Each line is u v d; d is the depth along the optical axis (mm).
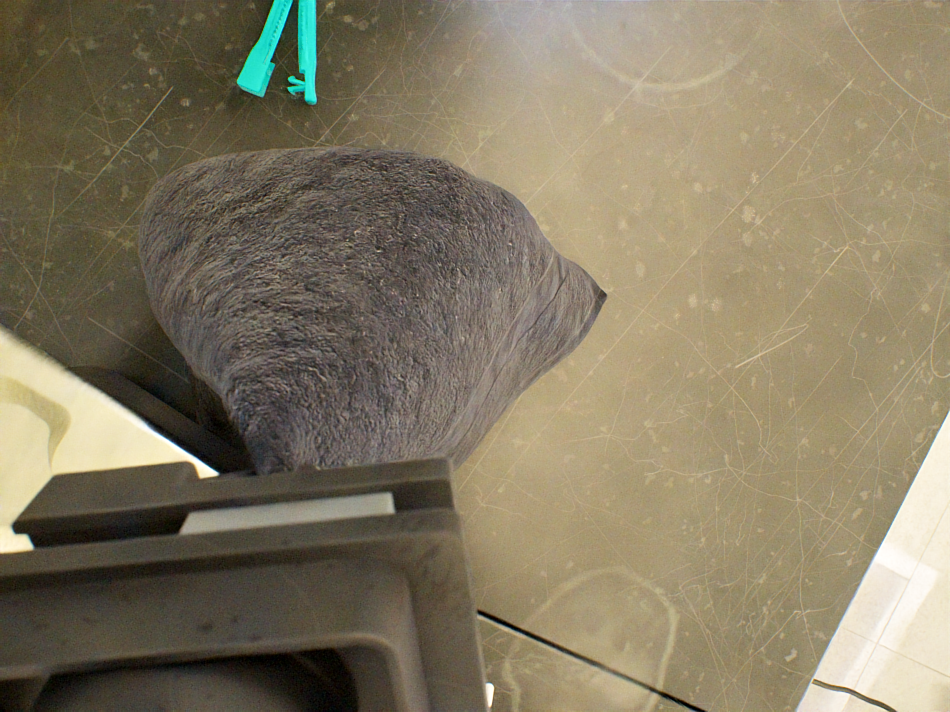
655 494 394
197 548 134
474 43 375
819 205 387
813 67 383
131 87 371
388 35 374
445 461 151
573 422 390
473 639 141
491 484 391
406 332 249
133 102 371
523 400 388
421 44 374
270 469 195
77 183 373
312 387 215
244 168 290
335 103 375
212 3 369
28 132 370
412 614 137
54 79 369
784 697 404
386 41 374
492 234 292
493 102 378
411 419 250
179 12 369
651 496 394
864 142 386
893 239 390
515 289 307
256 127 374
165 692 114
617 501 394
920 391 396
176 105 372
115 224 375
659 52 379
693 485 395
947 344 395
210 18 370
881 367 394
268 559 132
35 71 368
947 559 1220
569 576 395
